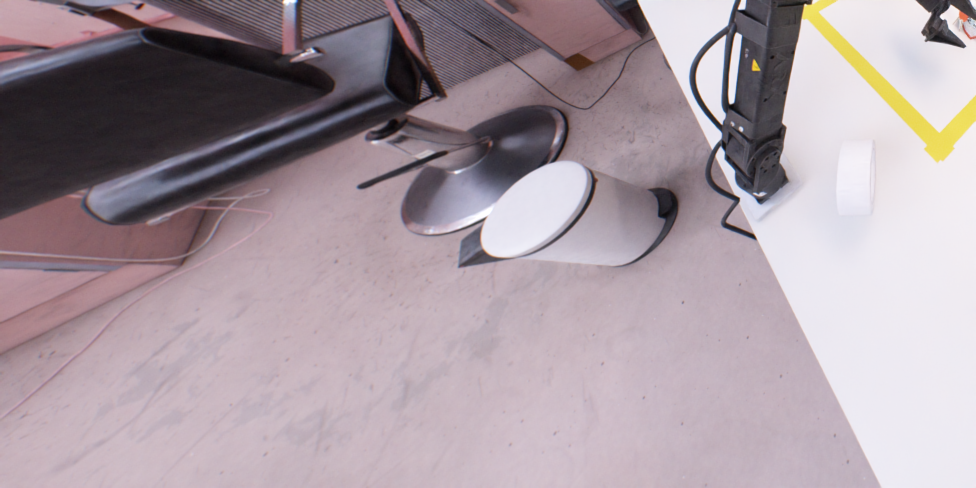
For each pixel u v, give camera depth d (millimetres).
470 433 901
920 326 400
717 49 681
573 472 862
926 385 367
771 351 1022
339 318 1052
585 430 909
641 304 1091
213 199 1271
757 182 409
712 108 590
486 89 1621
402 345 1014
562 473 860
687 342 1032
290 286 1102
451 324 1048
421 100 993
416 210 1224
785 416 934
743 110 378
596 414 929
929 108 599
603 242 1006
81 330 1021
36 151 592
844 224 471
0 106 545
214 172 779
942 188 507
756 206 472
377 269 1138
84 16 918
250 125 748
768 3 306
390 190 1306
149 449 872
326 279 1116
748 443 900
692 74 358
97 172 650
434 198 1231
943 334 395
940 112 594
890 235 463
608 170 1376
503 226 858
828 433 915
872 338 391
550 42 1542
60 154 610
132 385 947
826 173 518
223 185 794
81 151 623
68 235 999
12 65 542
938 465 330
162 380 955
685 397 954
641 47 1820
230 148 791
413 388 955
